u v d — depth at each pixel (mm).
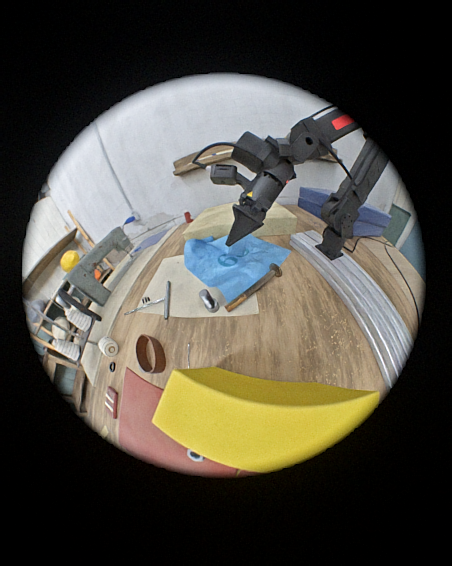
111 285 489
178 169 482
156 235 876
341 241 159
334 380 73
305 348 134
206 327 213
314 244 248
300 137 54
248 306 223
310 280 221
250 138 81
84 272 272
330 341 122
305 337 147
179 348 189
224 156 427
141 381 134
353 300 126
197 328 216
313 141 50
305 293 205
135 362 169
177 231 732
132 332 233
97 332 250
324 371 93
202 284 300
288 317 184
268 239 379
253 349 163
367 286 115
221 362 159
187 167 478
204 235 426
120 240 504
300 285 222
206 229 405
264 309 211
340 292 162
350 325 118
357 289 126
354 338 99
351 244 251
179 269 379
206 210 641
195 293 284
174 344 197
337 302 161
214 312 229
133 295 351
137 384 128
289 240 348
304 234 290
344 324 127
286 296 215
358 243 242
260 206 103
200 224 440
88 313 234
